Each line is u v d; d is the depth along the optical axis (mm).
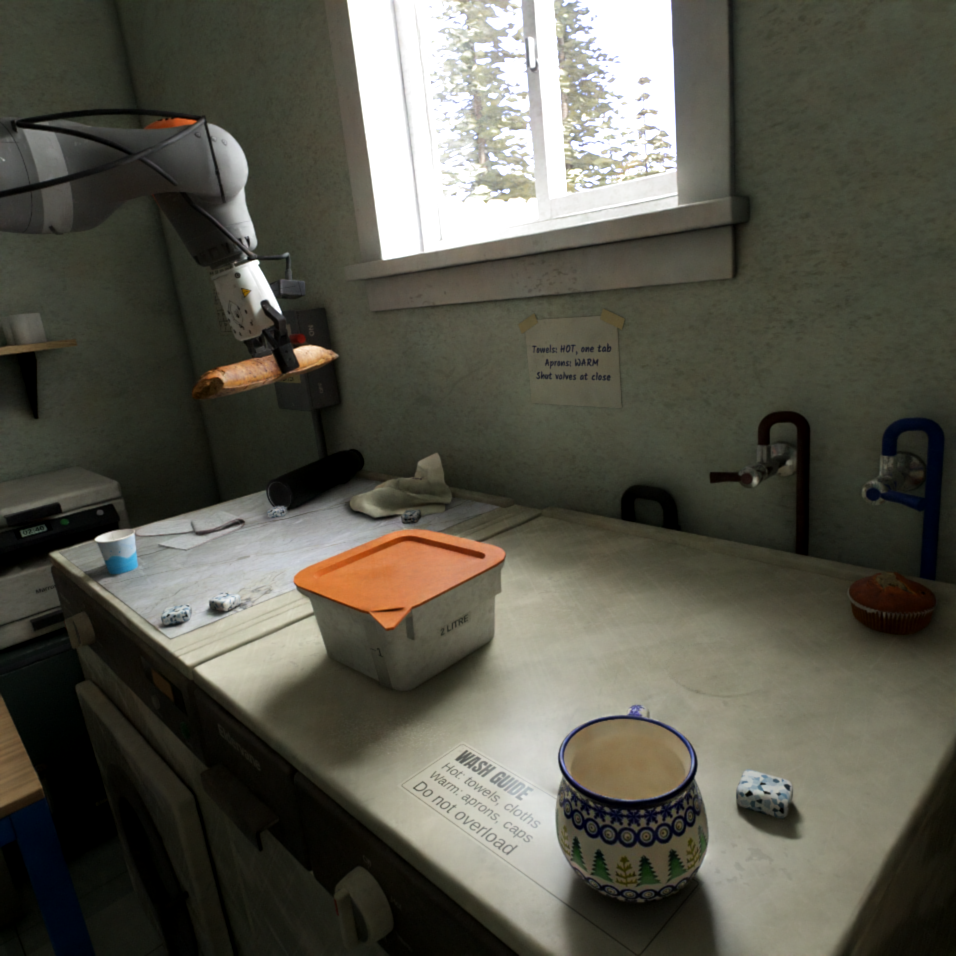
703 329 1012
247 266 1035
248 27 1650
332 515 1358
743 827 505
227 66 1760
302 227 1700
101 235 2180
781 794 508
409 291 1450
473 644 783
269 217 1799
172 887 1066
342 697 729
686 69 921
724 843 493
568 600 891
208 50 1807
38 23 2007
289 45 1552
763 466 919
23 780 889
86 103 2111
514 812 543
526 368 1283
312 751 646
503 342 1308
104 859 1893
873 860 466
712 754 583
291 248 1760
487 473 1436
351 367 1701
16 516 1712
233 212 1010
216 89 1828
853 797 521
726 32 873
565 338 1197
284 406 1810
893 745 570
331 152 1541
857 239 839
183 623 947
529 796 558
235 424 2278
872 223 823
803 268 892
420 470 1353
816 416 927
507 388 1332
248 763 741
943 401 817
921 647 703
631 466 1167
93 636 1167
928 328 809
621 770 515
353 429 1766
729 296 971
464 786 578
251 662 823
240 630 914
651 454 1132
